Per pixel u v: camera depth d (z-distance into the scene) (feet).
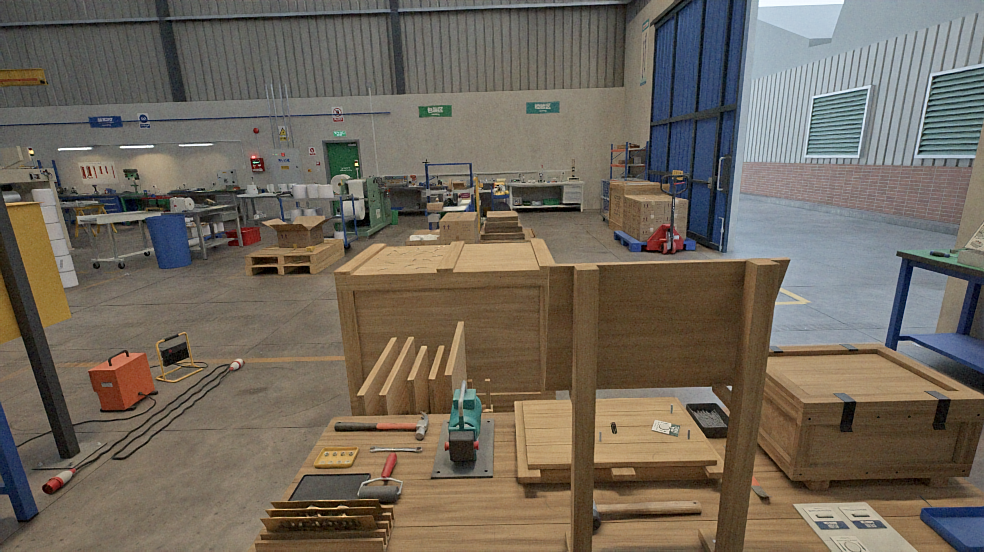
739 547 3.172
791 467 4.061
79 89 40.787
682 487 4.161
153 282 20.495
